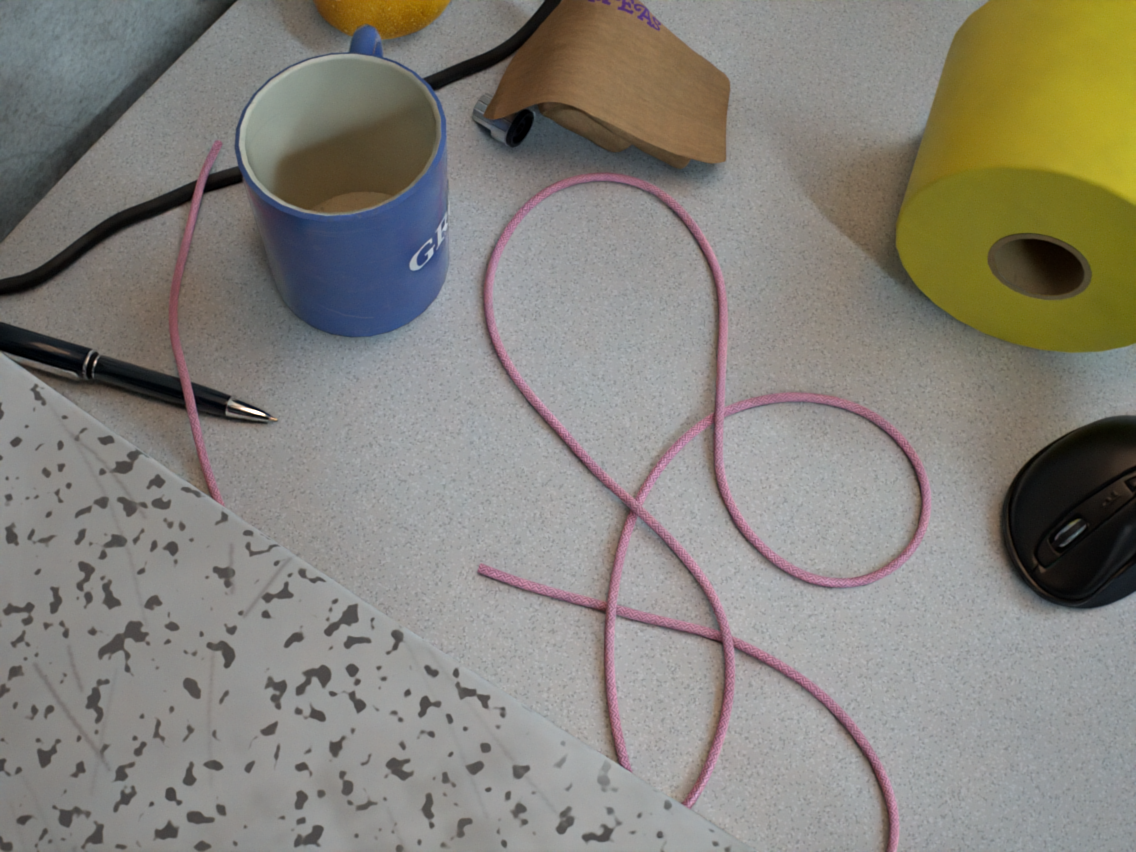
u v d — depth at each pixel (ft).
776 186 2.127
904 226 1.885
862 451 1.943
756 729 1.772
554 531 1.878
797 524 1.894
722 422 1.929
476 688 0.785
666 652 1.812
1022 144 1.708
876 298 2.049
